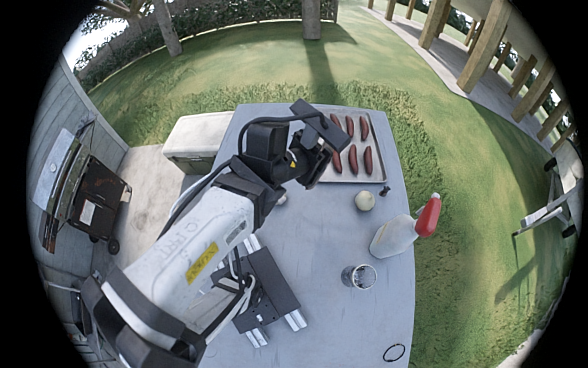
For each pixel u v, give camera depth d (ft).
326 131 0.938
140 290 0.270
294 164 1.051
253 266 1.521
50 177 1.135
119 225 4.050
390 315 1.418
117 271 0.264
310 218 1.889
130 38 10.093
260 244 1.710
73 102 1.943
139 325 0.201
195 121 4.166
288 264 1.678
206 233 0.498
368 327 1.377
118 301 0.213
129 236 3.930
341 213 1.915
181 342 0.360
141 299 0.246
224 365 1.138
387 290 1.542
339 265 1.675
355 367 1.169
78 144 2.064
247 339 1.314
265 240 1.780
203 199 0.616
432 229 0.908
